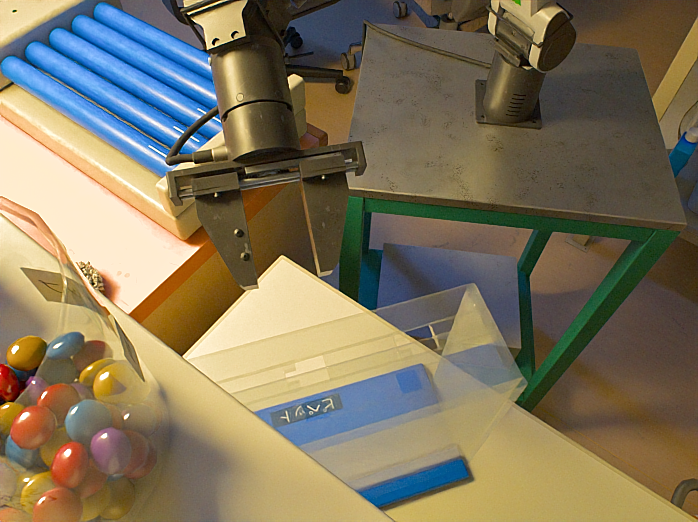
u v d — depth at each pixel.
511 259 1.247
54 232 0.663
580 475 0.524
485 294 1.195
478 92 0.797
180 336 0.729
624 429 1.357
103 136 0.645
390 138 0.747
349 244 0.795
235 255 0.411
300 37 2.152
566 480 0.522
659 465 1.309
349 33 2.244
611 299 0.827
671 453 1.325
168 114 0.678
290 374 0.578
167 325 0.689
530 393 1.146
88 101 0.667
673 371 1.444
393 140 0.745
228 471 0.187
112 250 0.650
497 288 1.204
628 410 1.384
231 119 0.419
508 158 0.730
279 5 0.441
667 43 2.251
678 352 1.475
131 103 0.660
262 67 0.421
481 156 0.731
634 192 0.701
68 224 0.670
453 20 1.955
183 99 0.665
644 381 1.428
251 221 0.730
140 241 0.658
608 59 0.853
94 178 0.693
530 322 1.290
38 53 0.716
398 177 0.708
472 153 0.734
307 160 0.422
